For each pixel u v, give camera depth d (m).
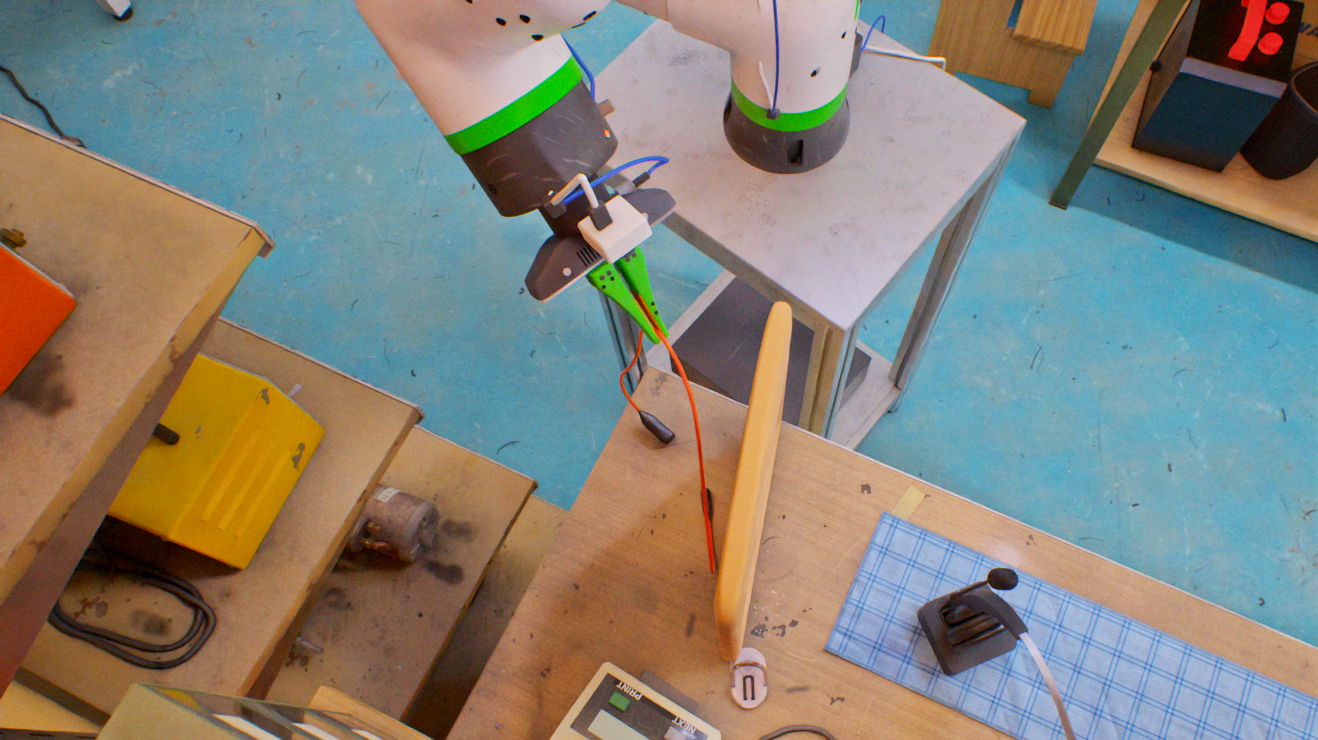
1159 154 1.924
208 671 0.812
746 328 1.753
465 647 1.628
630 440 1.008
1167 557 1.844
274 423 0.796
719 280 1.917
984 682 0.913
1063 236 2.098
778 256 1.053
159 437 0.732
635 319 0.707
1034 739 0.894
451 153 2.203
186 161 2.208
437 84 0.567
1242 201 1.901
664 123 1.118
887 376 1.825
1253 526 1.862
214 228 0.598
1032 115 2.213
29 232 0.599
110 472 0.587
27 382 0.562
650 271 2.085
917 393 1.973
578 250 0.658
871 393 1.813
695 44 1.158
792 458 0.998
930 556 0.957
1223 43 1.721
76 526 0.579
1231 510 1.874
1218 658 0.917
